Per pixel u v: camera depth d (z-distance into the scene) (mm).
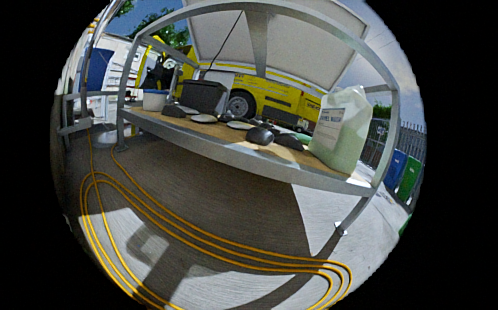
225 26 433
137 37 179
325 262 95
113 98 2220
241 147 211
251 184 447
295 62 537
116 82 2058
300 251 159
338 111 221
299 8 83
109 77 1605
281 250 171
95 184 111
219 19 385
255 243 193
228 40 535
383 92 107
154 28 170
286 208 334
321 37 291
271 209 323
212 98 577
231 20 385
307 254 143
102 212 76
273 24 352
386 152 110
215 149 201
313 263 108
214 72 762
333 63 390
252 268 121
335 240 159
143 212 167
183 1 209
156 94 325
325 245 155
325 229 220
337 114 225
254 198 366
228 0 107
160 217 184
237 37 501
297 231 231
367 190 137
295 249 168
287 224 261
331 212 303
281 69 634
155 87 2514
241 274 107
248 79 1984
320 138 303
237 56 649
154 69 1876
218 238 187
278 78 648
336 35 97
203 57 713
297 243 187
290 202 369
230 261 133
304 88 621
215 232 206
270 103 2019
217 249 162
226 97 793
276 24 345
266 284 79
